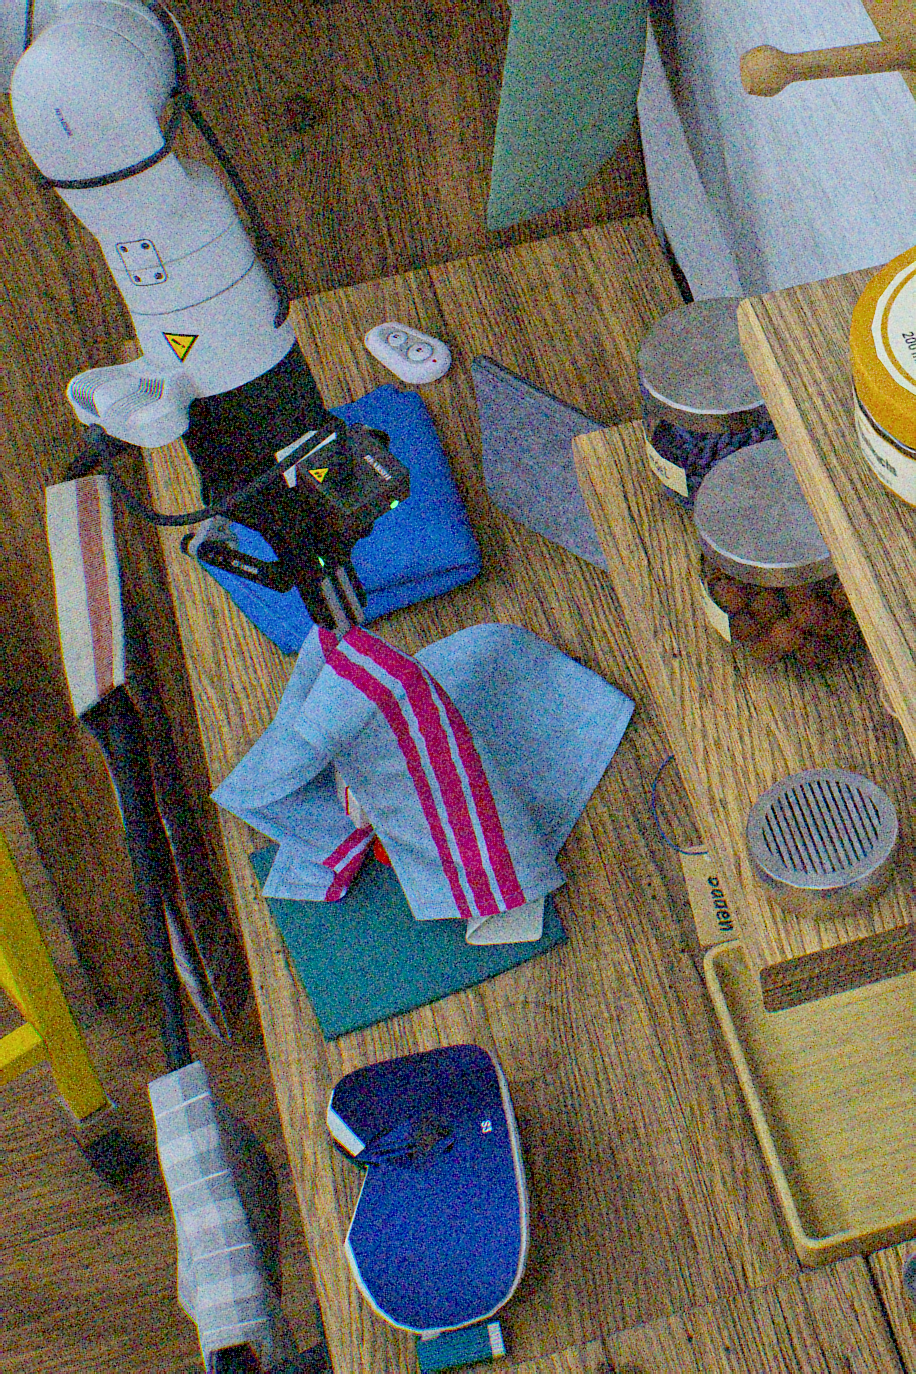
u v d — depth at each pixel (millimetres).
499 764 1771
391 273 2258
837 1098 1701
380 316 2184
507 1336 1613
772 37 1659
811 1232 1642
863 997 1748
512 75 1839
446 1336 1596
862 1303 1506
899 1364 1483
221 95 2114
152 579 2376
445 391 2126
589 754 1888
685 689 1541
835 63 1234
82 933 2605
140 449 2123
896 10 1267
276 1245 1835
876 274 997
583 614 1973
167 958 1837
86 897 2578
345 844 1824
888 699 1512
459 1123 1626
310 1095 1724
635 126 2242
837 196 1594
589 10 1859
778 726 1521
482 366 1969
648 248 2223
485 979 1773
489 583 1995
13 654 2380
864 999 1747
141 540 2347
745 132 1816
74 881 2562
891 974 1454
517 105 1851
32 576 2336
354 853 1818
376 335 2151
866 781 1459
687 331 1603
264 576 1681
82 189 1564
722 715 1528
